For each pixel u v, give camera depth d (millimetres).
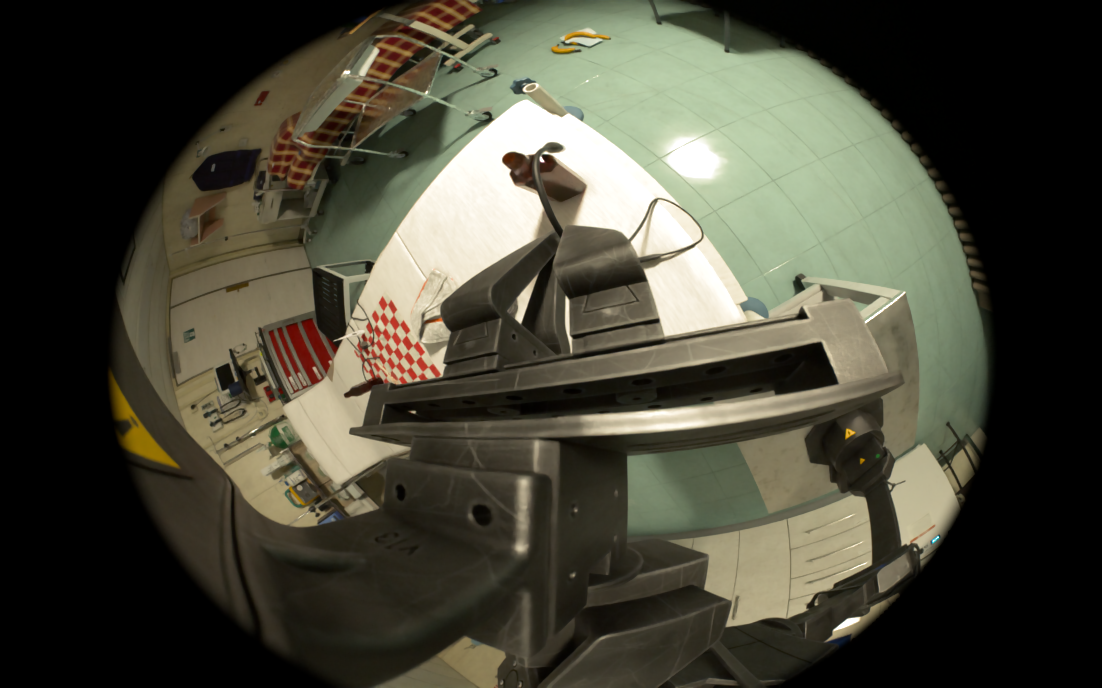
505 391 58
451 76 624
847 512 522
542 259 96
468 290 72
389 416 81
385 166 1109
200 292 862
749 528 954
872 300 241
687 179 634
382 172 1140
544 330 102
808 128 255
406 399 75
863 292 262
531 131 294
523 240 396
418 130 902
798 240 547
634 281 55
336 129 644
